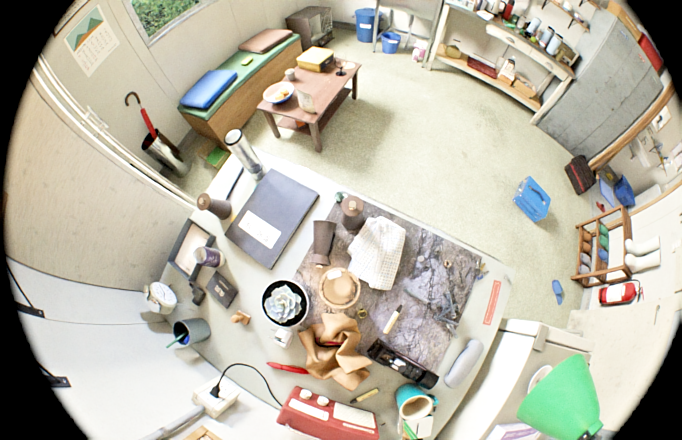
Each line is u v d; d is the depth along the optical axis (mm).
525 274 1206
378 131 1591
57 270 145
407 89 1773
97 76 447
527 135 1643
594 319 735
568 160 1571
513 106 1783
